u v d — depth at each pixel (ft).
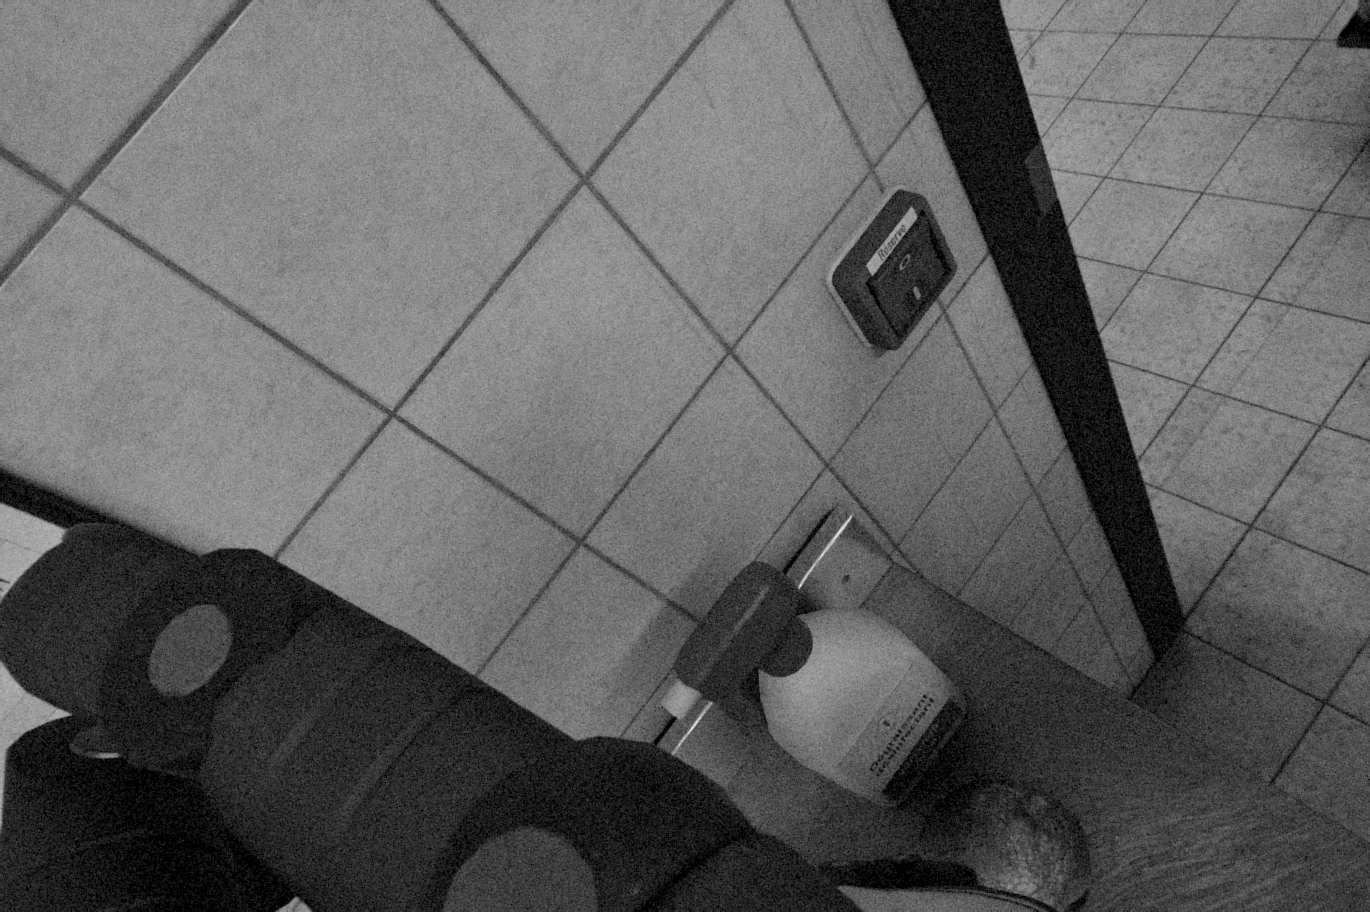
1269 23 6.143
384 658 0.280
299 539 1.370
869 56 1.687
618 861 0.210
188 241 1.114
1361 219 5.119
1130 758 1.815
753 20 1.495
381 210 1.244
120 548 0.351
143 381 1.147
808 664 1.575
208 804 0.360
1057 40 7.182
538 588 1.718
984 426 2.522
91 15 0.969
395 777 0.244
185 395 1.185
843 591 2.227
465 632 1.650
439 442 1.454
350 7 1.119
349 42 1.134
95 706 0.317
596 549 1.774
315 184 1.178
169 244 1.103
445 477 1.486
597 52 1.346
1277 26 6.095
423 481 1.463
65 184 1.015
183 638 0.296
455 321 1.382
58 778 0.337
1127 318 5.614
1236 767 1.712
